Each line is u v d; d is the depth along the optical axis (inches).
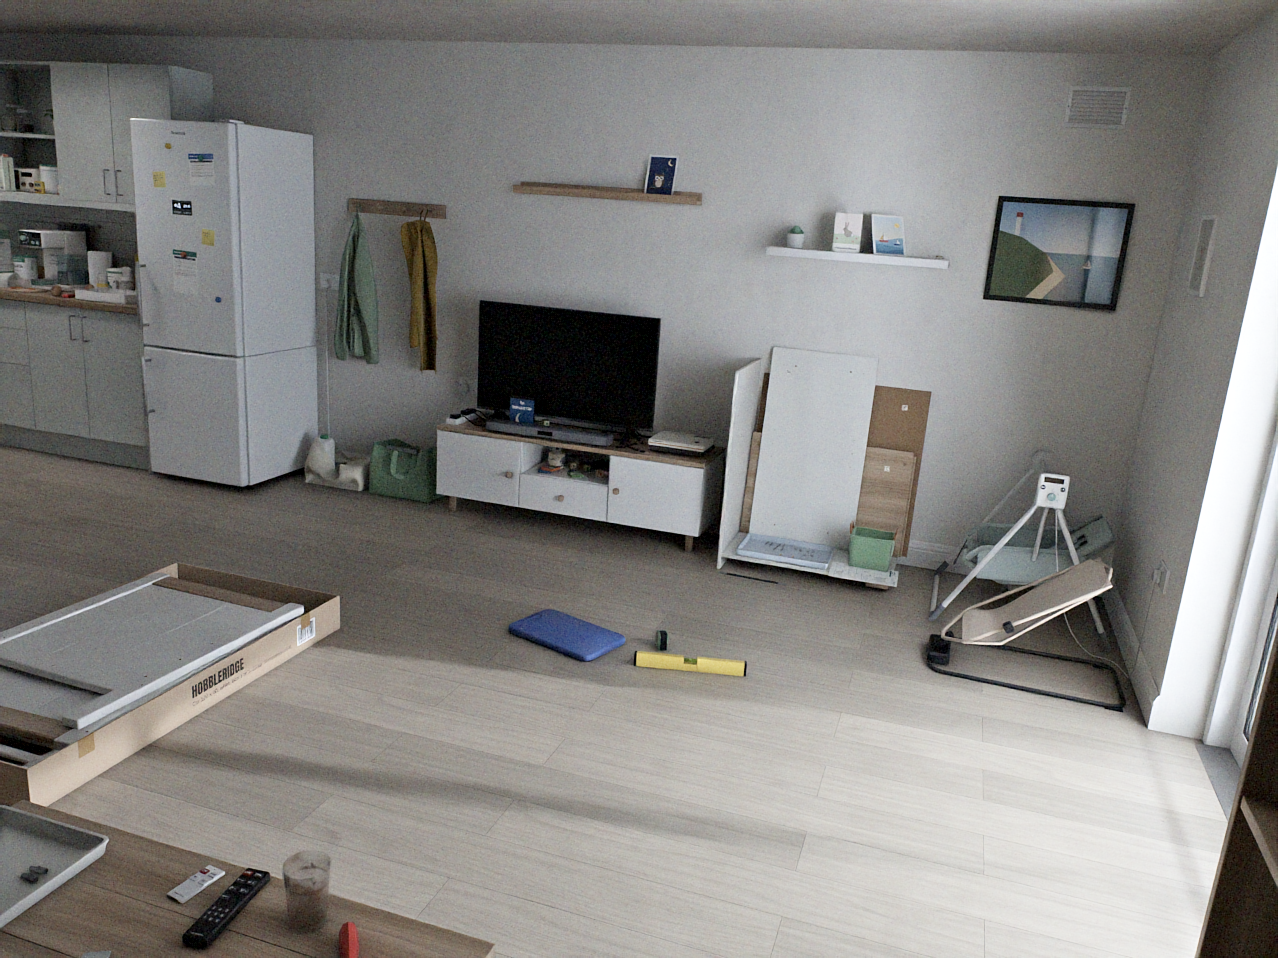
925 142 172.69
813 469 187.04
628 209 191.80
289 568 166.11
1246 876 58.39
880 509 184.45
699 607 161.85
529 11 160.18
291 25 190.06
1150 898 97.01
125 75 205.76
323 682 128.22
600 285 197.02
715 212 186.72
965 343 178.07
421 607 154.02
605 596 163.68
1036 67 164.84
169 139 190.28
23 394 219.55
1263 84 124.37
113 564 162.47
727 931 88.40
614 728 121.90
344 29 190.34
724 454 196.54
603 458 204.11
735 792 110.05
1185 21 135.08
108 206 214.55
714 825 103.77
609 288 196.58
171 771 106.50
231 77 212.36
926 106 171.36
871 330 182.67
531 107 193.26
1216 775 120.24
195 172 190.08
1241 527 122.46
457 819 101.71
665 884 94.05
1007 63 166.04
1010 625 137.75
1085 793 114.84
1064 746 125.28
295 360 214.08
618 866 96.16
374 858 94.81
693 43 178.73
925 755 120.74
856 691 136.24
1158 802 114.04
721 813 105.96
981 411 179.83
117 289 216.00
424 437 217.46
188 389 202.28
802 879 96.17
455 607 154.94
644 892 92.73
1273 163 114.77
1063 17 137.83
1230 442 120.73
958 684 140.58
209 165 188.76
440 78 197.74
